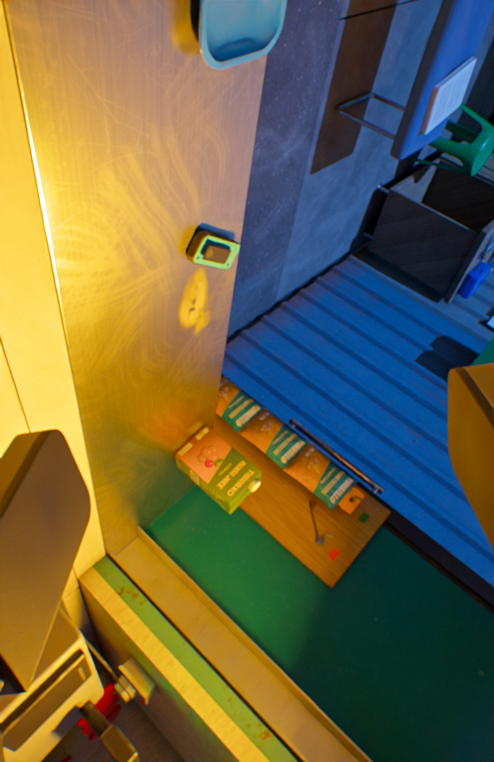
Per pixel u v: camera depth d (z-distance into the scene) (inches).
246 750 37.22
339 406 112.83
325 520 53.34
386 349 125.83
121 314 27.18
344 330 129.02
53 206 20.09
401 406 115.63
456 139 163.57
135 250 25.12
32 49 16.14
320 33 83.40
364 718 43.02
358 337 128.05
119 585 43.31
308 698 39.79
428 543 53.75
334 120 101.96
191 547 50.35
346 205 129.50
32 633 3.12
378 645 46.79
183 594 45.35
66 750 61.90
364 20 90.34
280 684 41.87
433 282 139.41
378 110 113.32
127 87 19.51
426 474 104.95
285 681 41.03
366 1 87.65
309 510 53.83
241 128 25.83
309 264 133.32
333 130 103.86
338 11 83.62
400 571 51.46
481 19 84.59
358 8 87.11
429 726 43.24
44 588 3.32
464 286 135.06
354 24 88.84
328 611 48.13
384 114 116.55
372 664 45.72
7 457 3.51
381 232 142.10
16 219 19.19
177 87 21.30
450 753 42.21
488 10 84.67
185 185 25.14
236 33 21.70
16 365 23.55
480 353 129.93
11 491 3.18
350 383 117.74
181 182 24.80
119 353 29.08
